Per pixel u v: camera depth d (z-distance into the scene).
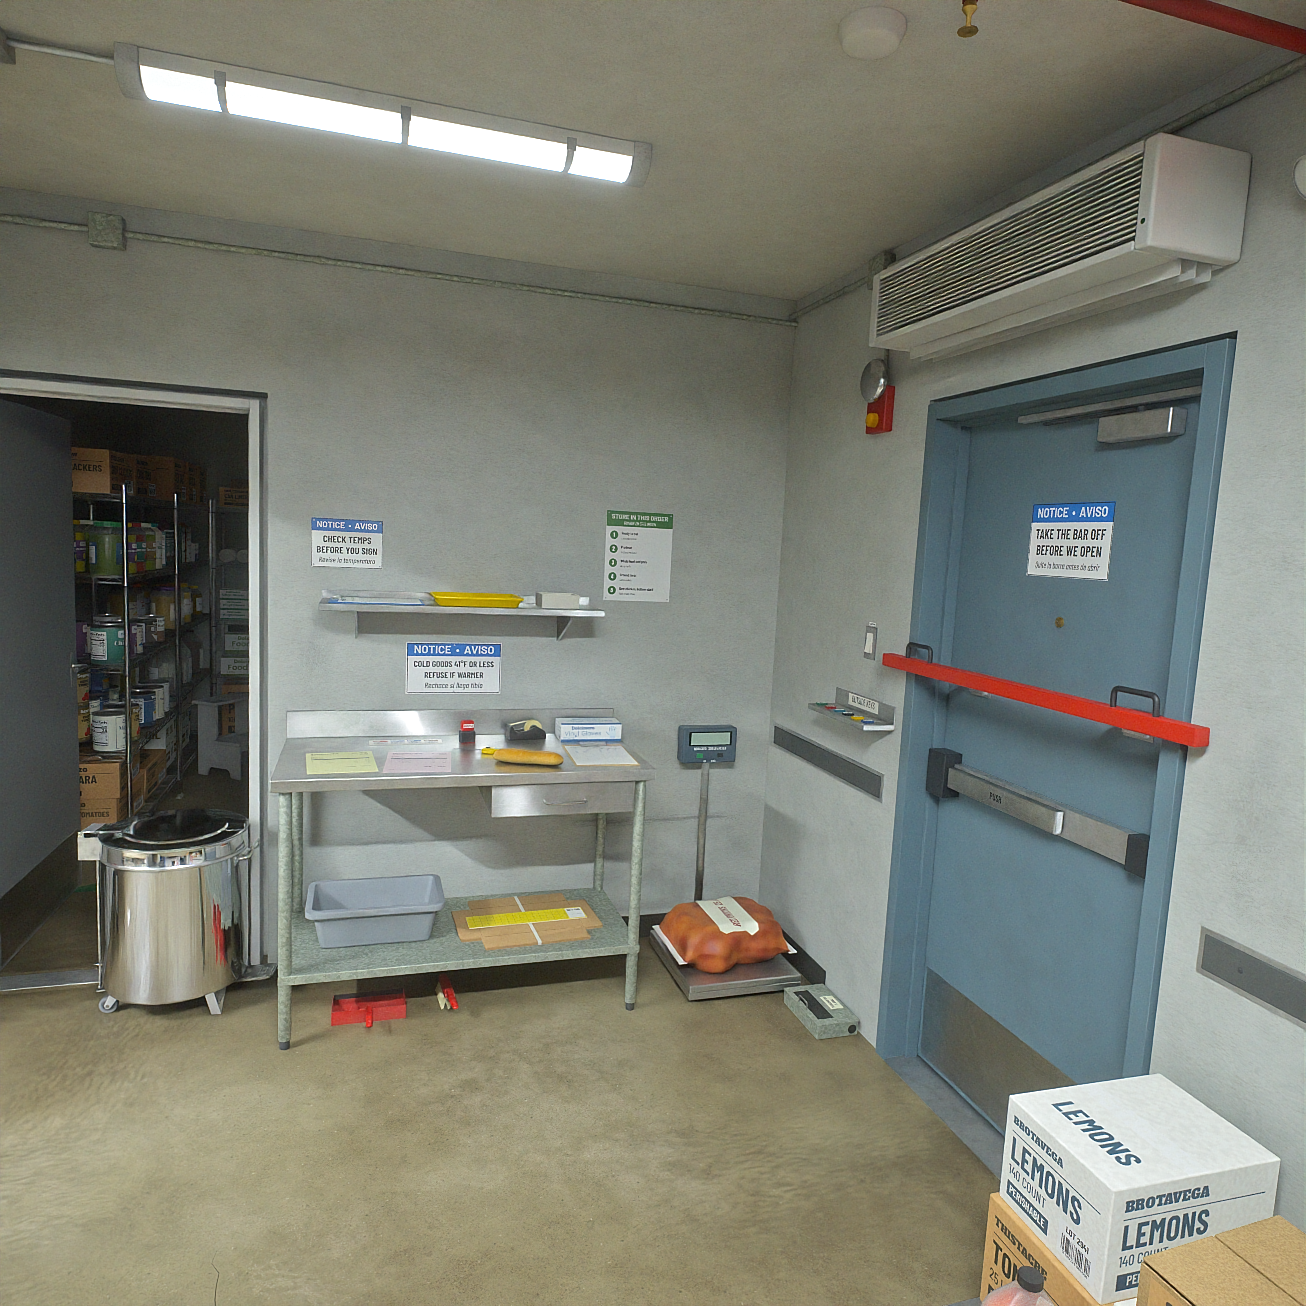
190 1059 2.851
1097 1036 2.318
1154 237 1.768
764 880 3.989
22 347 2.965
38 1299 1.954
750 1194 2.379
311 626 3.340
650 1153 2.519
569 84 2.064
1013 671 2.635
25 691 3.496
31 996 3.174
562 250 3.254
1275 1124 1.749
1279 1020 1.744
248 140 2.453
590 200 2.762
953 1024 2.880
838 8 1.724
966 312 2.317
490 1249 2.152
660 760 3.825
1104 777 2.306
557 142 2.286
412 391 3.344
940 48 1.842
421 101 2.176
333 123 2.160
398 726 3.459
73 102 2.279
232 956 3.130
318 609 3.080
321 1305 1.974
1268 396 1.781
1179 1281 1.387
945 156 2.336
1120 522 2.267
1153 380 2.064
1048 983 2.485
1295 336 1.730
